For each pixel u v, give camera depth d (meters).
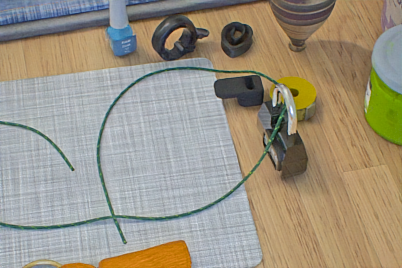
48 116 0.925
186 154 0.891
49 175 0.877
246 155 0.892
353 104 0.932
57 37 0.999
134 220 0.843
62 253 0.821
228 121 0.920
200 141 0.901
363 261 0.814
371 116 0.900
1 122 0.915
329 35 0.996
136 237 0.831
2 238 0.832
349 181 0.870
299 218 0.844
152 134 0.908
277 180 0.872
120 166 0.883
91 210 0.851
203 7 1.020
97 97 0.940
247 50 0.982
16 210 0.852
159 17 1.017
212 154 0.891
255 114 0.925
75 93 0.944
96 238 0.831
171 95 0.941
